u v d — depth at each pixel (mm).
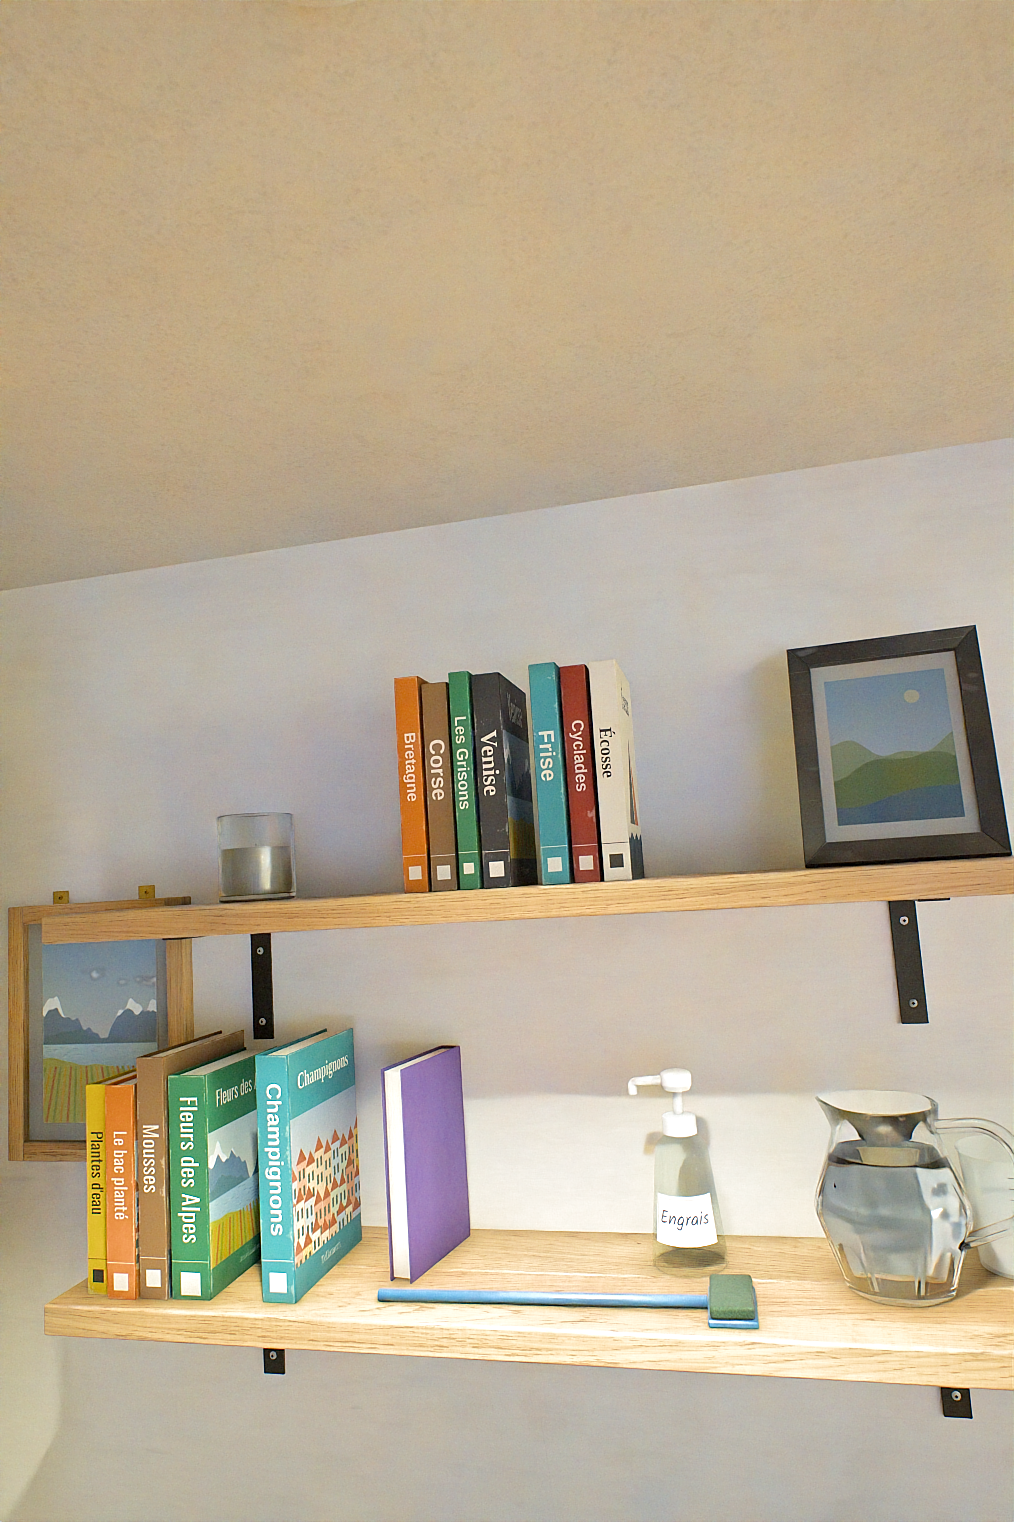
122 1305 892
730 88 517
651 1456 969
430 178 570
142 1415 1103
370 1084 1077
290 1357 1068
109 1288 908
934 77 519
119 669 1209
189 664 1186
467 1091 1050
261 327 710
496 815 864
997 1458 897
